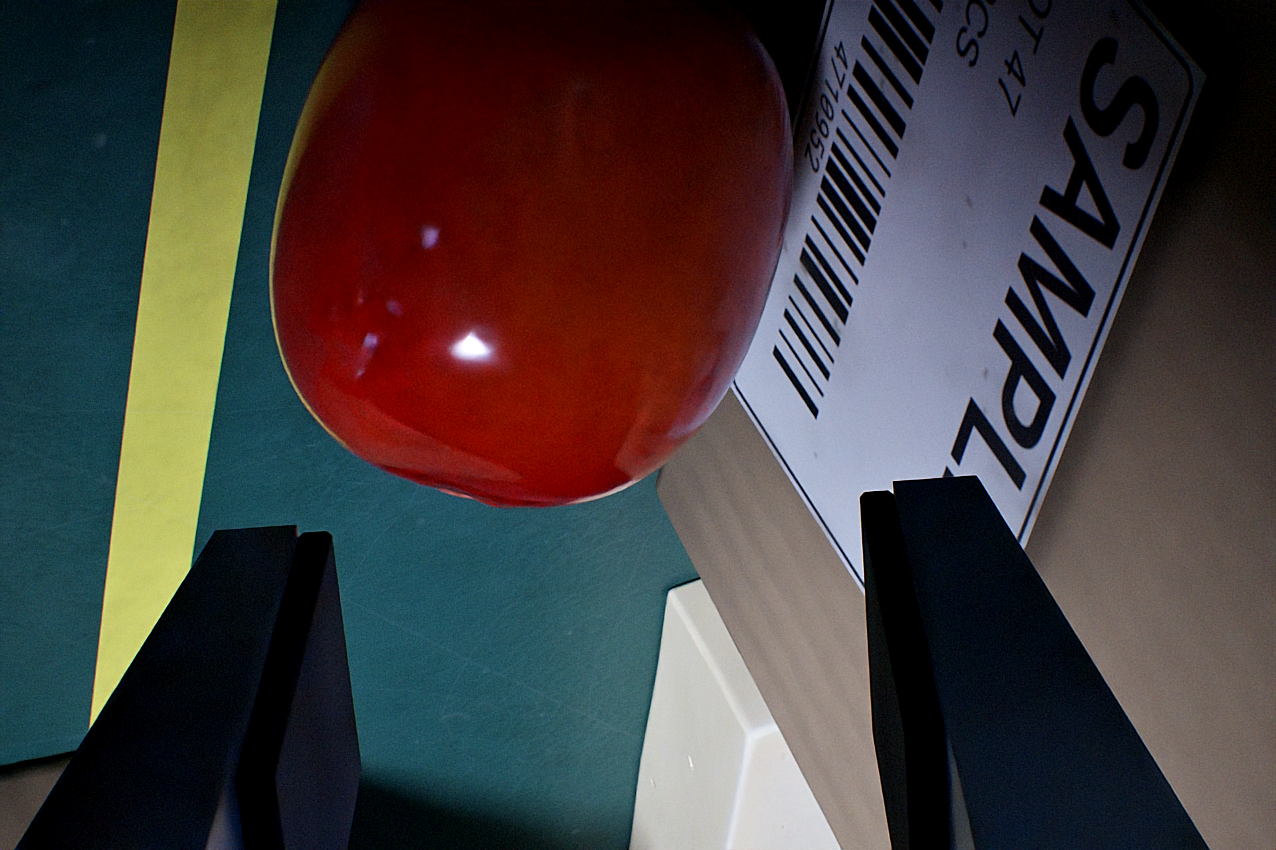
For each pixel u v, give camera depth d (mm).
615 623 465
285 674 159
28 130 337
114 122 342
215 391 384
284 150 357
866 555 174
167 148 348
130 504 393
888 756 165
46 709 419
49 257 354
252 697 156
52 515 389
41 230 350
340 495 412
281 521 410
